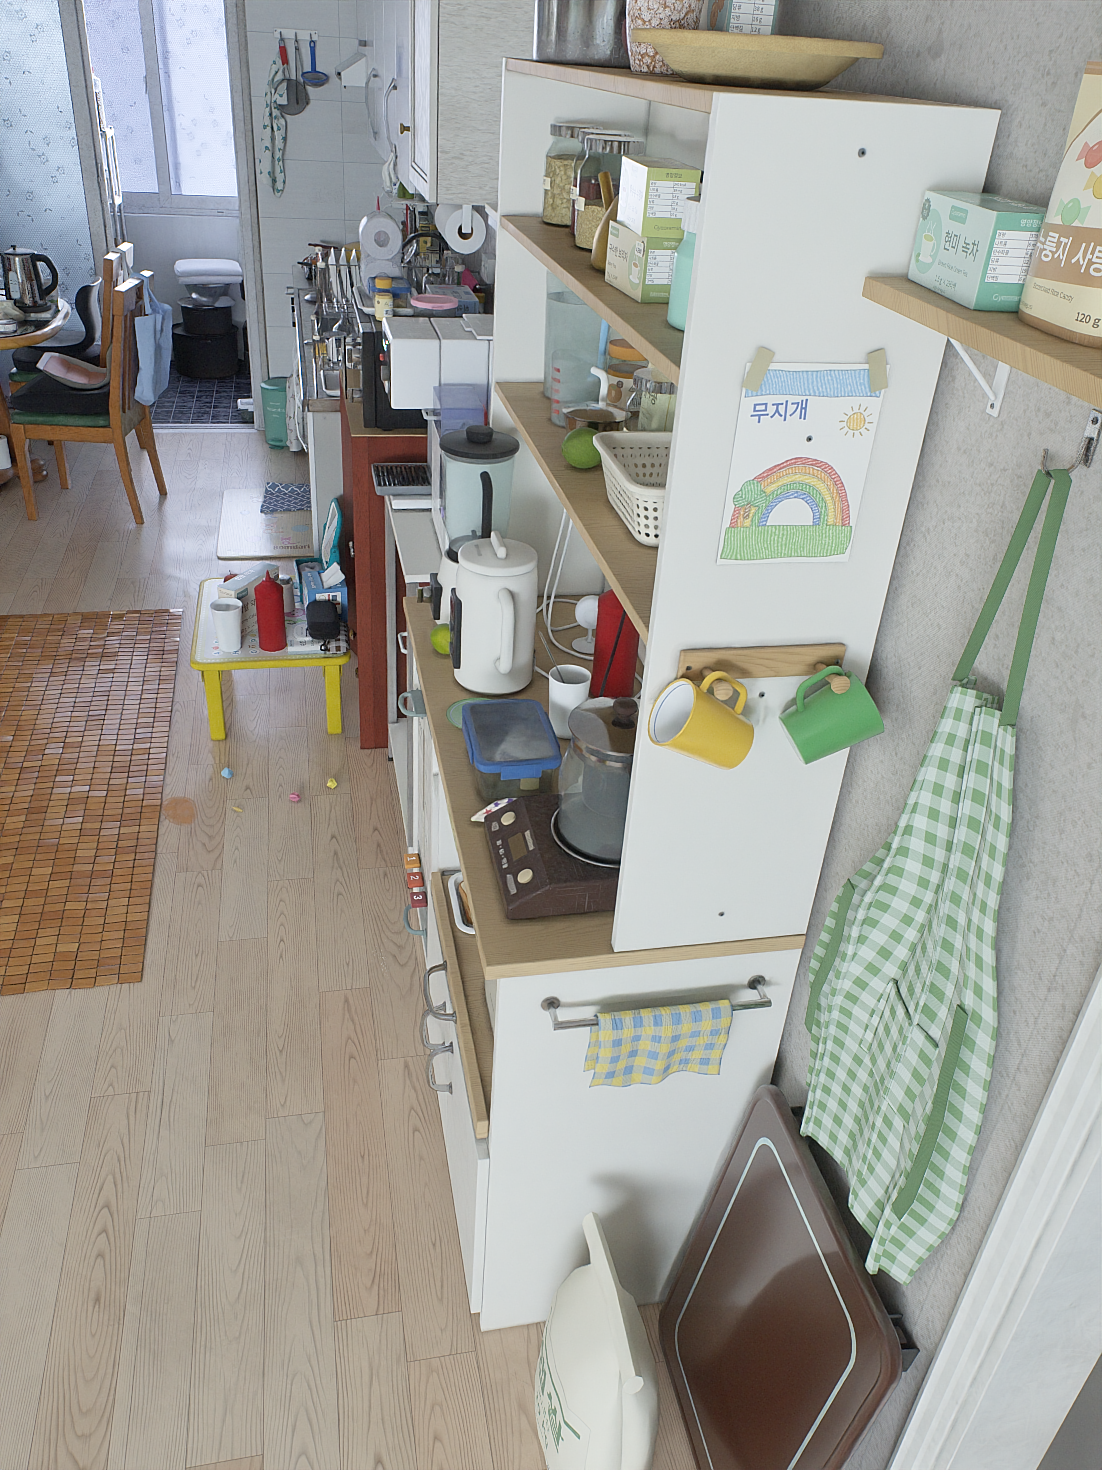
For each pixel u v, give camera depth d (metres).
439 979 2.049
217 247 6.677
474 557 1.912
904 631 1.262
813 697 1.267
